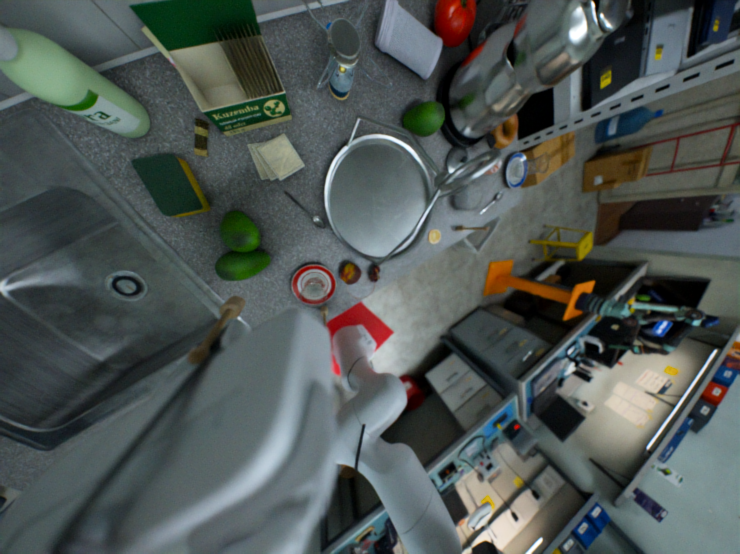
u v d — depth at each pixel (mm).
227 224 291
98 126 248
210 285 361
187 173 288
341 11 310
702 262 1298
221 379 79
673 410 1182
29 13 161
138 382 360
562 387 1577
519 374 1313
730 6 604
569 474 1175
